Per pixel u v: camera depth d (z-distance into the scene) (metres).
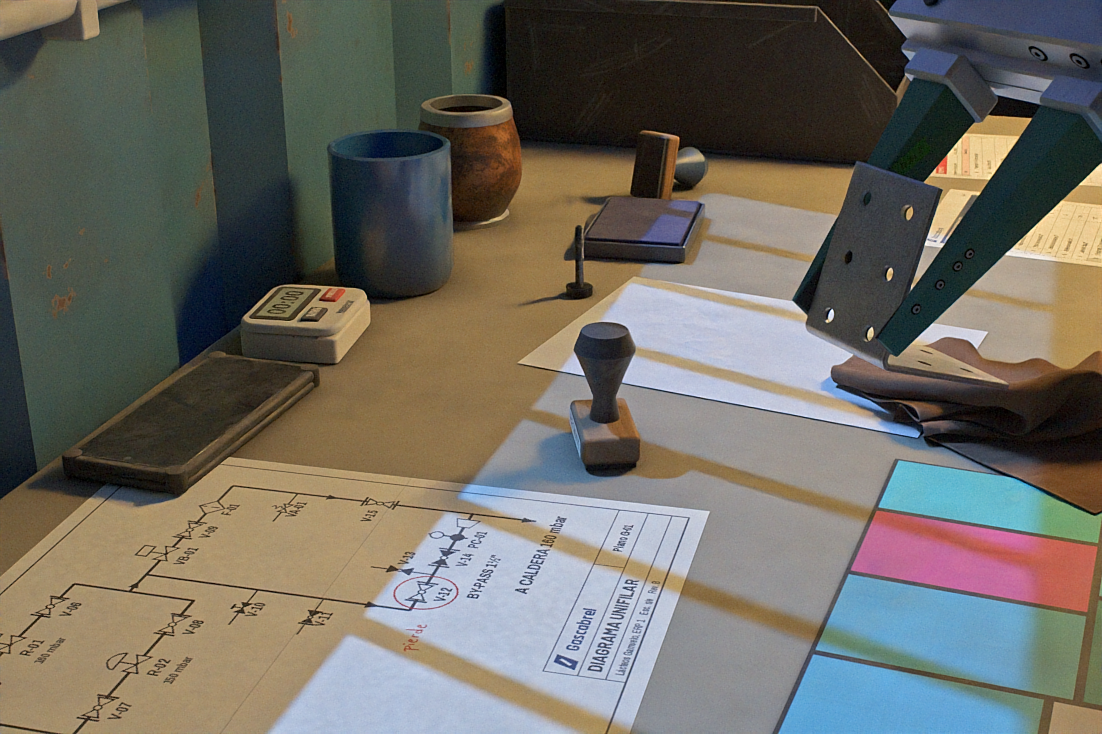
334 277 1.067
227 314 1.053
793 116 1.319
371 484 0.780
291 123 1.035
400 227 1.003
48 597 0.682
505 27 1.415
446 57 1.294
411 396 0.881
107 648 0.644
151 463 0.775
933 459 0.801
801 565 0.703
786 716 0.595
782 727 0.589
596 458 0.788
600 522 0.741
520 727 0.592
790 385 0.888
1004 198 0.479
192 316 1.011
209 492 0.773
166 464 0.774
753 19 1.298
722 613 0.666
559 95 1.375
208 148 1.006
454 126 1.127
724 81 1.325
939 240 1.128
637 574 0.696
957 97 0.530
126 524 0.743
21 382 0.785
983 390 0.813
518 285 1.049
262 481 0.784
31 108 0.767
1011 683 0.614
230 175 1.021
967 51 0.534
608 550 0.716
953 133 0.534
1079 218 1.174
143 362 0.892
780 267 1.078
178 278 0.989
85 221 0.822
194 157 0.991
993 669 0.623
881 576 0.691
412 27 1.271
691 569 0.701
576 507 0.755
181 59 0.963
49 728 0.593
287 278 1.064
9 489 0.802
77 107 0.804
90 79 0.812
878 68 1.480
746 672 0.625
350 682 0.621
